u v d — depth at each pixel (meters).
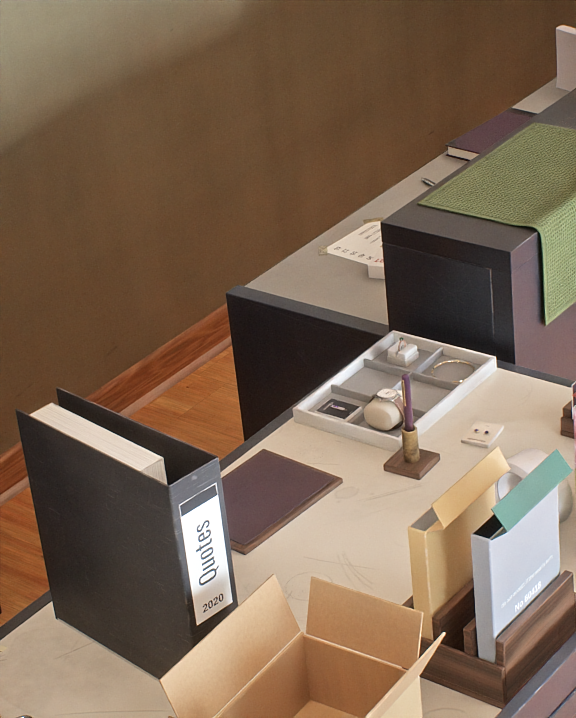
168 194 4.672
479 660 2.226
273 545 2.578
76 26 4.282
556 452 2.213
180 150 4.670
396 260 3.023
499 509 2.128
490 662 2.221
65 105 4.313
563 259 2.994
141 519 2.215
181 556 2.189
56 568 2.422
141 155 4.559
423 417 2.782
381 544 2.555
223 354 4.927
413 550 2.227
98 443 2.261
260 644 2.183
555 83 4.027
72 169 4.380
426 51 5.434
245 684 2.157
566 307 3.039
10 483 4.434
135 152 4.540
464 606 2.287
